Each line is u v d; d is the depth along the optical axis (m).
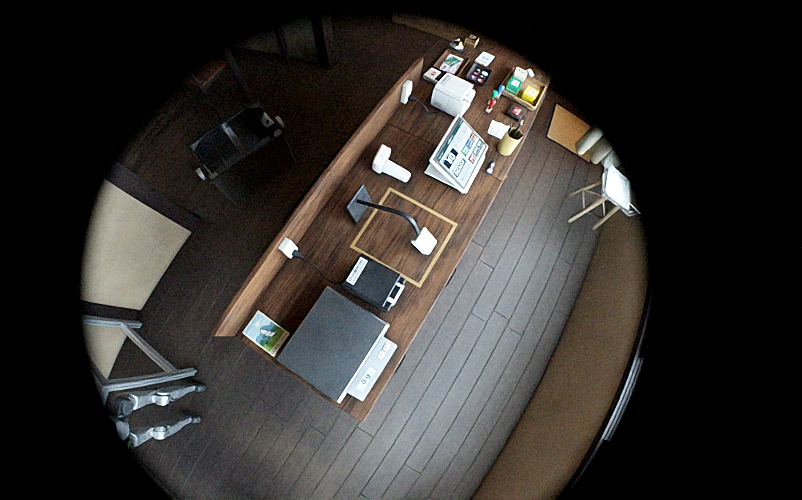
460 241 0.918
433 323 1.738
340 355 0.806
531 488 1.144
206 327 1.775
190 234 1.910
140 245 1.543
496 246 1.819
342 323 0.823
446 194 0.951
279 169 1.923
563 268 1.778
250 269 1.840
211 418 1.664
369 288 0.755
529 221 1.847
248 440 1.634
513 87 0.986
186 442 1.635
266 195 1.941
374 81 2.119
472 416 1.625
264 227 1.894
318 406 1.664
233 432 1.645
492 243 1.824
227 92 2.164
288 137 2.032
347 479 1.577
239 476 1.590
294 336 0.820
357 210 0.903
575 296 1.739
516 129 0.888
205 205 1.946
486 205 0.940
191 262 1.866
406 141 0.997
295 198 1.928
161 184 2.004
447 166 0.869
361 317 0.825
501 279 1.777
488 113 1.017
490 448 1.583
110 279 1.433
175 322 1.788
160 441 1.635
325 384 0.792
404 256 0.914
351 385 0.805
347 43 2.235
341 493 1.560
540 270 1.780
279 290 0.905
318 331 0.821
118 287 1.524
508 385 1.651
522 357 1.680
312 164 1.976
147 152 2.083
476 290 1.769
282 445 1.624
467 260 1.807
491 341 1.706
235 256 1.862
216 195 1.958
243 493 1.568
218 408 1.675
